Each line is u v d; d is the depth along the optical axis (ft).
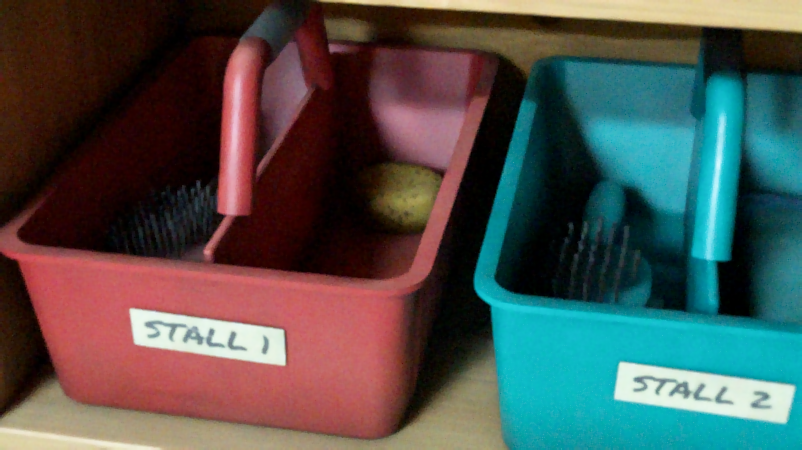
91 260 2.241
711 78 2.276
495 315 2.193
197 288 2.260
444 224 2.348
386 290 2.150
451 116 3.163
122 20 2.898
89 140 2.670
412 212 3.028
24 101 2.465
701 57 2.668
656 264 2.944
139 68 3.025
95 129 2.717
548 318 2.144
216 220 2.769
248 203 2.393
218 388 2.395
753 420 2.184
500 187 2.476
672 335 2.113
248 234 2.478
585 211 2.884
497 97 3.229
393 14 3.171
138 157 2.861
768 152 3.043
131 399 2.459
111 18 2.836
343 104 3.207
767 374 2.121
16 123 2.441
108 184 2.711
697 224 2.248
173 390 2.422
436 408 2.496
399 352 2.283
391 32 3.196
